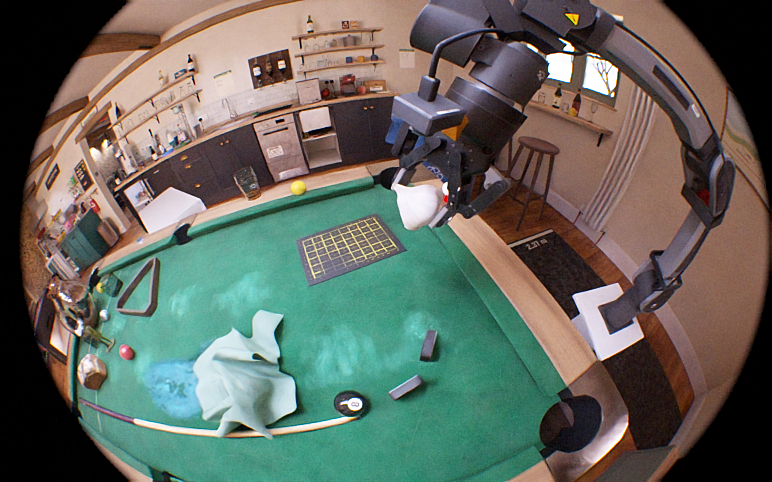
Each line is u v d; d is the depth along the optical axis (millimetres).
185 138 1805
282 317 410
